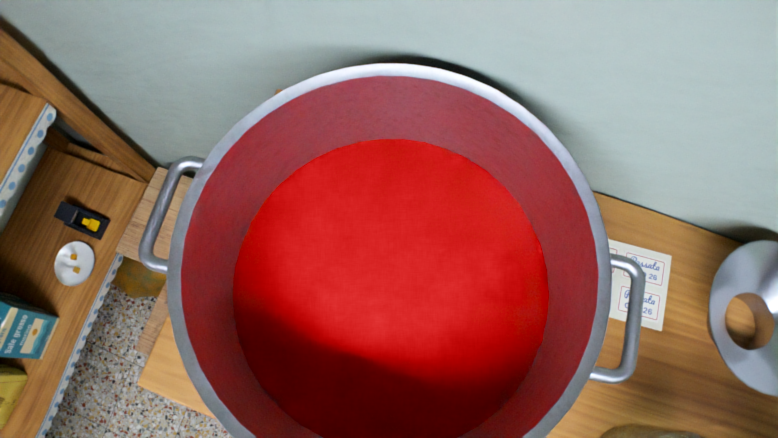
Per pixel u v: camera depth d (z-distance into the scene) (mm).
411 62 410
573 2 294
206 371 310
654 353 454
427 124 426
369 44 407
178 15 467
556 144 347
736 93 308
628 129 391
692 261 479
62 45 635
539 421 297
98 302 1007
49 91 705
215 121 711
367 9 367
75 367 1359
